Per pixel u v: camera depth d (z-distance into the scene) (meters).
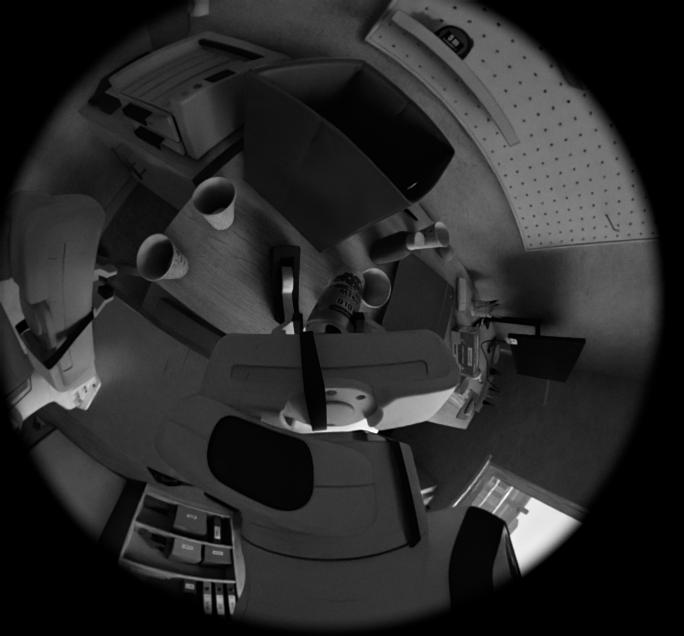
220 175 0.326
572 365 0.284
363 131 0.316
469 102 0.168
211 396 0.097
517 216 0.323
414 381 0.098
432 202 0.540
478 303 0.695
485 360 0.850
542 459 0.363
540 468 0.335
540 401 0.614
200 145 0.277
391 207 0.192
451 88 0.162
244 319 0.371
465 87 0.142
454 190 0.438
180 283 0.313
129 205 0.663
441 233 0.480
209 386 0.103
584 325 0.309
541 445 0.430
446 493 0.724
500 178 0.279
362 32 0.114
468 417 0.850
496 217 0.403
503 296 0.657
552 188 0.177
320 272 0.430
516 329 0.751
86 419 0.155
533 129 0.116
